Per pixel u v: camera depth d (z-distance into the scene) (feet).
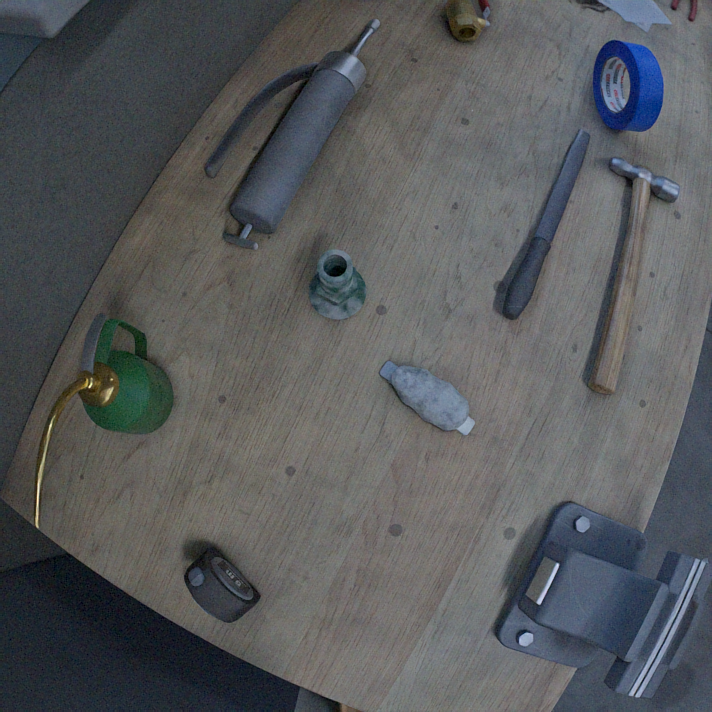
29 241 1.331
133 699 1.457
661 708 3.938
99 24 1.115
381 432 1.670
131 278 1.771
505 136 1.904
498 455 1.656
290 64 1.973
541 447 1.661
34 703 1.090
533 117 1.929
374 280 1.772
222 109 1.922
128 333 1.730
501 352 1.726
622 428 1.674
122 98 1.417
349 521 1.612
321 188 1.843
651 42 2.080
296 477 1.639
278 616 1.542
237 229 1.809
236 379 1.701
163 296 1.758
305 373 1.707
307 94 1.731
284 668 1.502
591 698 4.019
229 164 1.866
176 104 1.726
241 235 1.700
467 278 1.777
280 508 1.618
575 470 1.645
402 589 1.566
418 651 1.519
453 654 1.516
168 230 1.809
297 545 1.594
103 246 1.746
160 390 1.553
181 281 1.769
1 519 1.665
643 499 1.621
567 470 1.645
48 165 1.256
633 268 1.714
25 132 1.094
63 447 1.644
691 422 4.609
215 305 1.751
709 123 1.975
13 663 1.213
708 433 4.584
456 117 1.918
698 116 1.980
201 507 1.614
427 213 1.826
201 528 1.599
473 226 1.818
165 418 1.641
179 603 1.543
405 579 1.573
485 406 1.689
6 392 1.493
